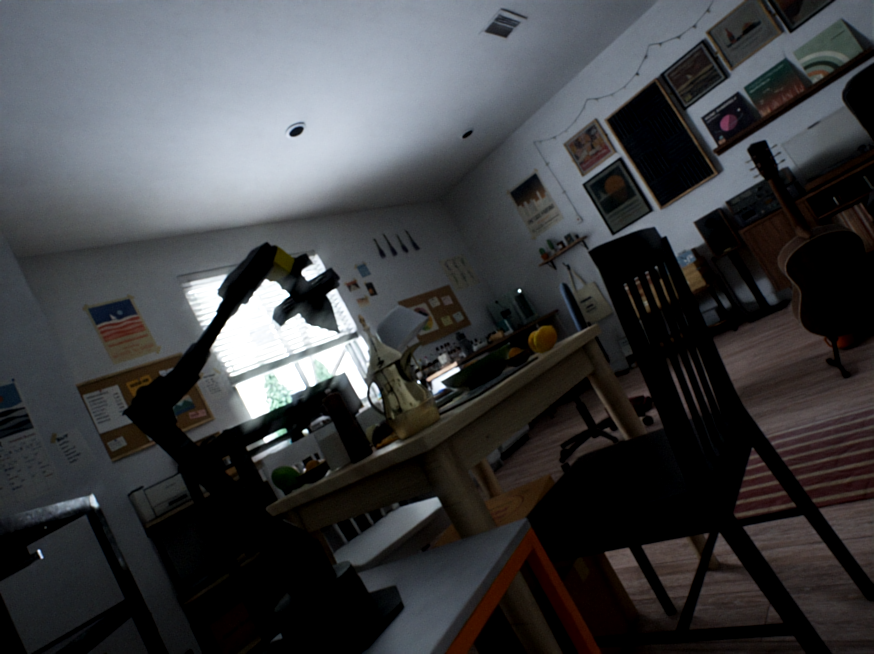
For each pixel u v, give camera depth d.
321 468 1.309
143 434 3.250
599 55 4.847
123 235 3.601
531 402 1.244
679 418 0.850
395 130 4.218
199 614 3.047
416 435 1.022
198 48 2.478
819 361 2.599
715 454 0.950
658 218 4.911
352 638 0.700
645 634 0.989
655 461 1.078
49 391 2.482
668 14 4.427
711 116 4.423
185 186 3.449
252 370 3.935
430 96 4.001
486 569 0.712
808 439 1.866
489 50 3.818
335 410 1.213
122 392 3.275
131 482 3.110
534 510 1.186
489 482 1.872
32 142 2.486
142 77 2.466
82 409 2.537
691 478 0.852
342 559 1.733
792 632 0.825
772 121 4.181
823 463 1.660
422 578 0.812
